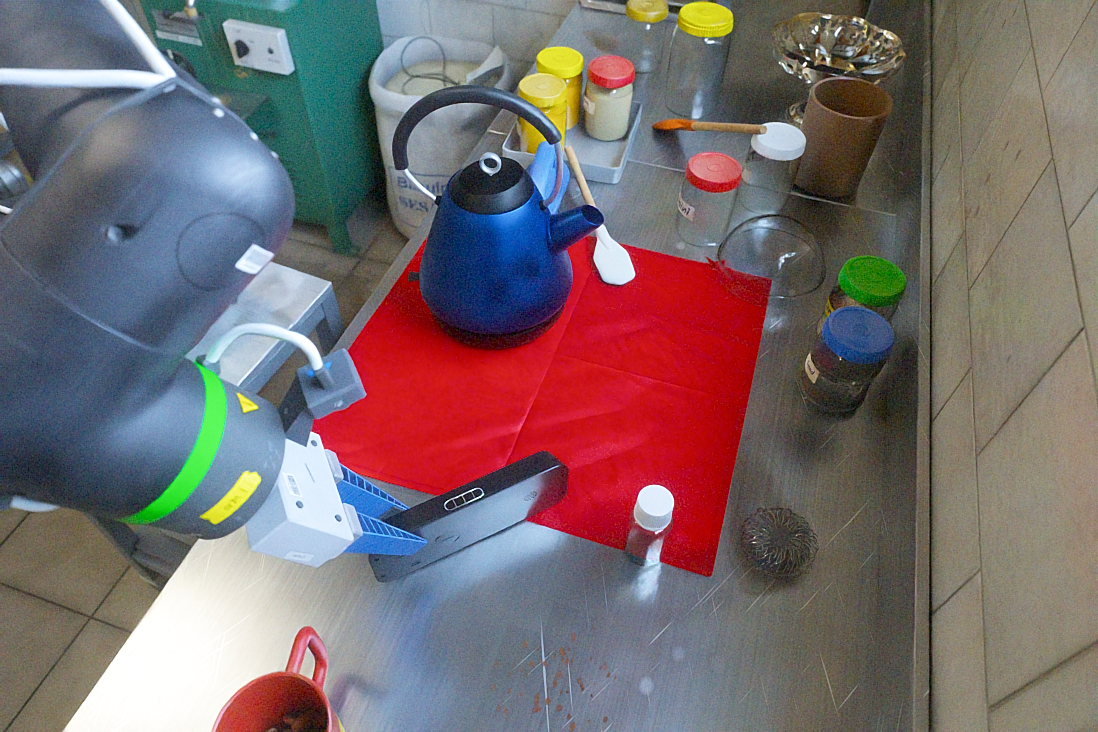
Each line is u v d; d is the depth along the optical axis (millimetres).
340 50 1970
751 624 668
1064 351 490
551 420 807
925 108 1072
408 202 2150
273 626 657
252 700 542
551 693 626
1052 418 479
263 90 1903
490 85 2081
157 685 622
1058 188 567
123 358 360
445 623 662
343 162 2129
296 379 486
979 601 512
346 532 531
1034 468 485
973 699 483
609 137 1141
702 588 689
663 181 1094
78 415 362
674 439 795
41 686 1454
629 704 622
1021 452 509
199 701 615
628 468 770
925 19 1257
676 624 667
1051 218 563
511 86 2250
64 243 334
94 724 602
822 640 660
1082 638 385
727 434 801
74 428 364
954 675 520
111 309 345
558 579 691
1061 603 413
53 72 347
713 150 1149
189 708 611
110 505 406
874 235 1026
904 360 809
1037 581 444
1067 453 449
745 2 1486
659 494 645
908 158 1075
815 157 1040
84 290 338
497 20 2109
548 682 632
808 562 679
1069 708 381
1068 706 382
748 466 777
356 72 2072
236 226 357
